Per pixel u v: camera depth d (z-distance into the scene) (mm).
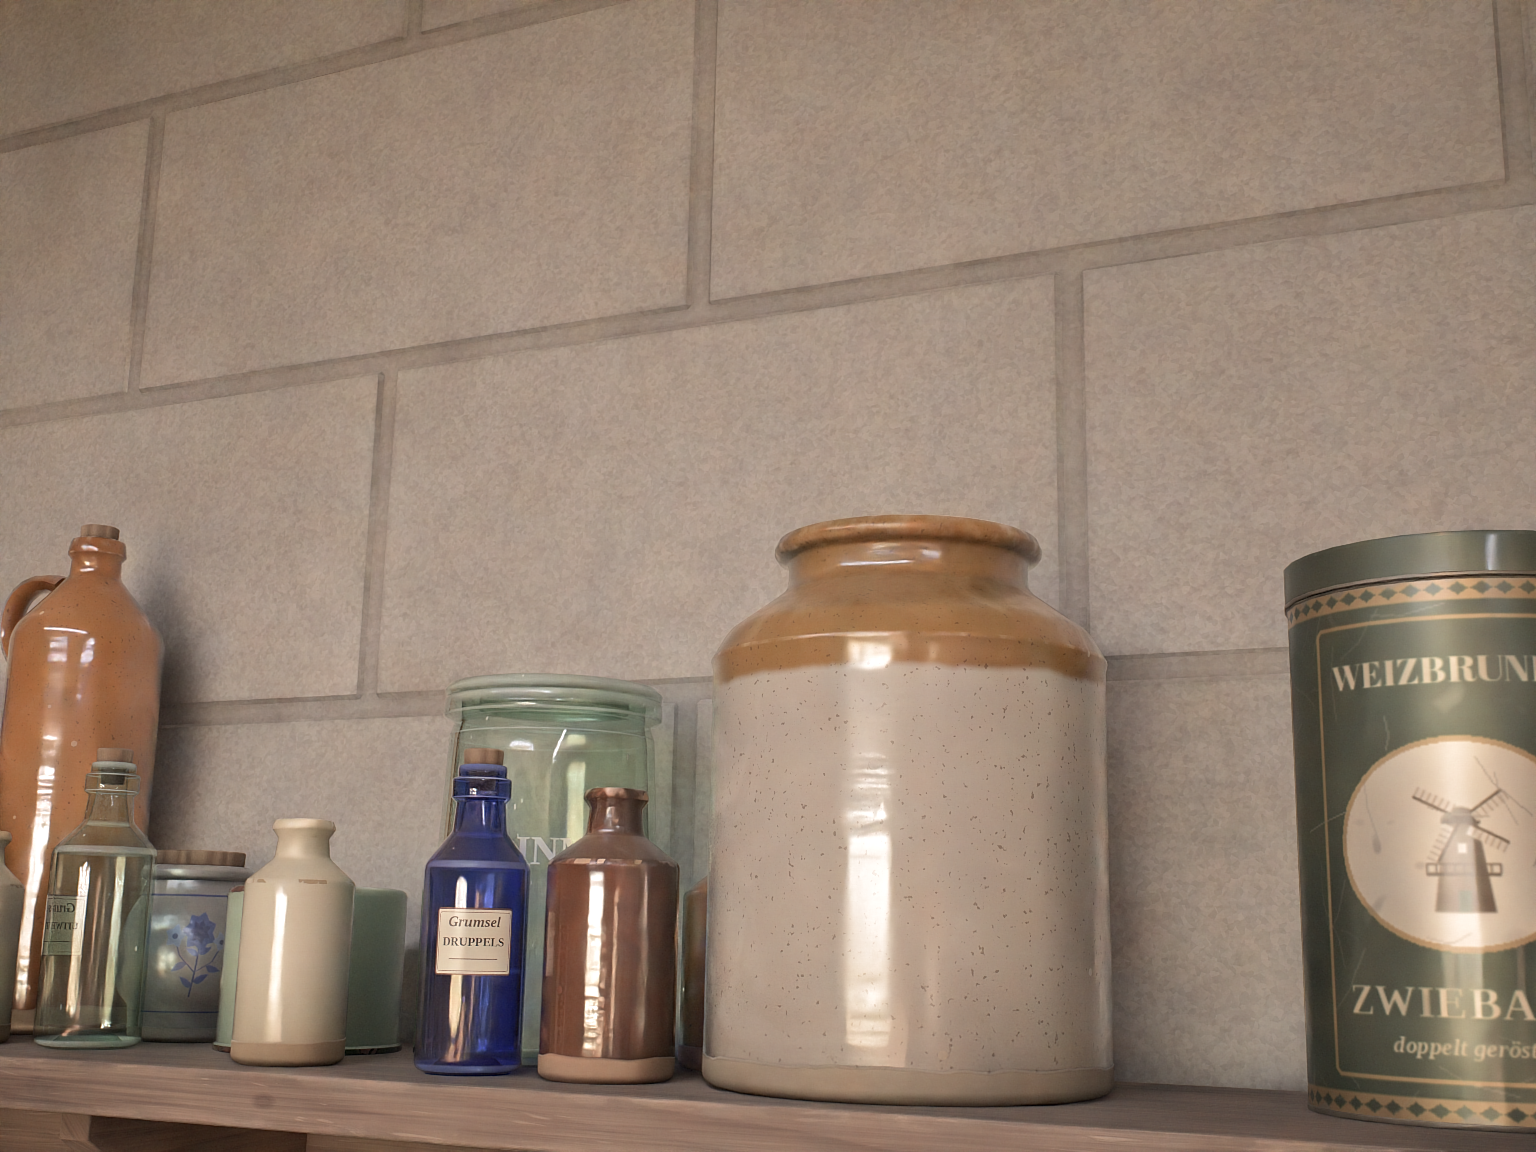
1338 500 754
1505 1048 565
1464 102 764
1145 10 838
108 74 1154
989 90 867
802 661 650
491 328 972
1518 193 748
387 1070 718
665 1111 616
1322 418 764
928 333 854
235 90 1101
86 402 1104
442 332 987
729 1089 647
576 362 942
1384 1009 587
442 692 939
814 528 690
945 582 666
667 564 892
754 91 928
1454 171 760
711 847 684
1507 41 763
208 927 865
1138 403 801
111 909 927
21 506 1108
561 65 988
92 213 1134
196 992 857
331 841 951
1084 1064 633
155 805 1011
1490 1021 568
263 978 729
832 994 618
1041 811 638
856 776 631
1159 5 836
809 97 912
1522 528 719
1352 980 599
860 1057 610
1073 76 848
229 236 1075
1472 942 574
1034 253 840
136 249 1109
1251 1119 586
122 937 873
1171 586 778
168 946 857
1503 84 760
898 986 612
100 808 929
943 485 835
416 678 947
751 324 899
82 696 933
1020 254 842
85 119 1157
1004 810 630
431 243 1004
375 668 964
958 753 630
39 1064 746
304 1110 682
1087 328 819
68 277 1132
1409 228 763
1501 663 590
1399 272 762
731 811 666
